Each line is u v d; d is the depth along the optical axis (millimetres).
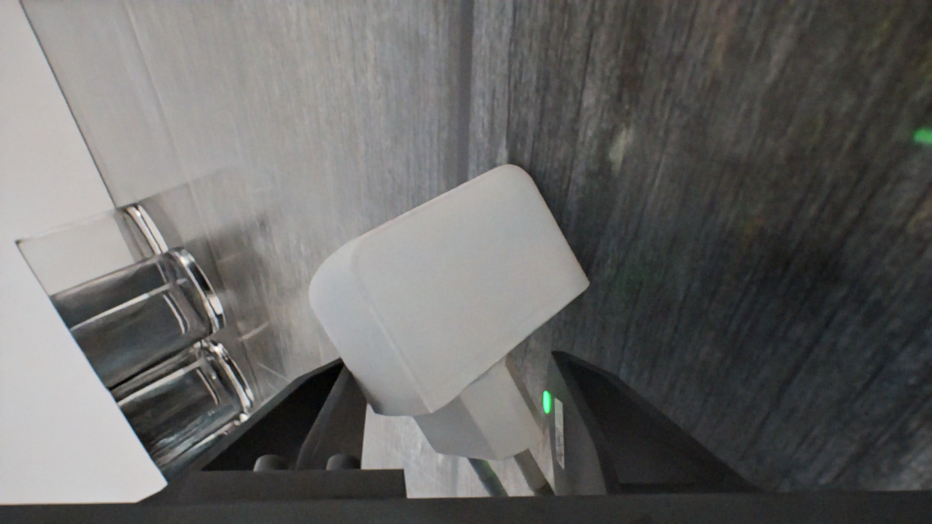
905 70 65
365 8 132
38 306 549
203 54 216
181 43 227
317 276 102
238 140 230
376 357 94
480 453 99
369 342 93
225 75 210
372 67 140
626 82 92
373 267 89
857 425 89
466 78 118
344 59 148
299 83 171
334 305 96
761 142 80
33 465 624
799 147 77
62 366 596
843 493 50
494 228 103
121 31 279
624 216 104
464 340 93
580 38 94
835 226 78
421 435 232
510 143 117
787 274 87
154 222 446
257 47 180
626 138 96
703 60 81
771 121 78
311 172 194
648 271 106
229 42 194
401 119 141
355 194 178
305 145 188
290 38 163
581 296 123
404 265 91
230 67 203
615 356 124
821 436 95
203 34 207
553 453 116
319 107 169
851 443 92
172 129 292
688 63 83
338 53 148
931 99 65
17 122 468
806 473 101
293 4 153
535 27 99
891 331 79
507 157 120
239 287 342
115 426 681
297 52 164
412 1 119
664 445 97
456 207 101
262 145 214
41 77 466
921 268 73
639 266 107
